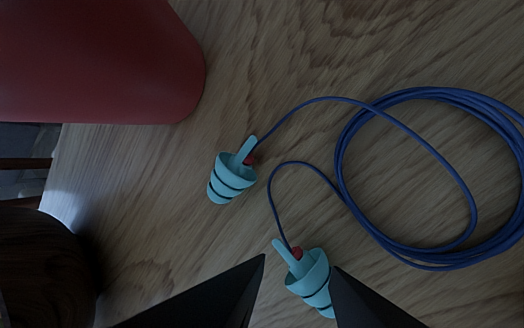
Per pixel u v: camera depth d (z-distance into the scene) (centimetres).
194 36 13.8
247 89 12.6
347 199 9.8
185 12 13.9
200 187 14.8
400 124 8.5
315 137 11.2
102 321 22.1
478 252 8.3
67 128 21.4
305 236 12.0
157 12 8.8
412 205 9.7
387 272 10.4
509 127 7.5
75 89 7.3
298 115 11.5
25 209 18.1
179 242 16.2
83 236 22.1
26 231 15.7
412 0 9.0
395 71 9.5
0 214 15.9
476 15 8.2
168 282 17.2
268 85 12.0
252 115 12.6
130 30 7.7
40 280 14.4
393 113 9.6
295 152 11.7
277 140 12.1
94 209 20.7
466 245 9.0
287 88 11.6
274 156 12.3
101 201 20.1
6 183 131.4
